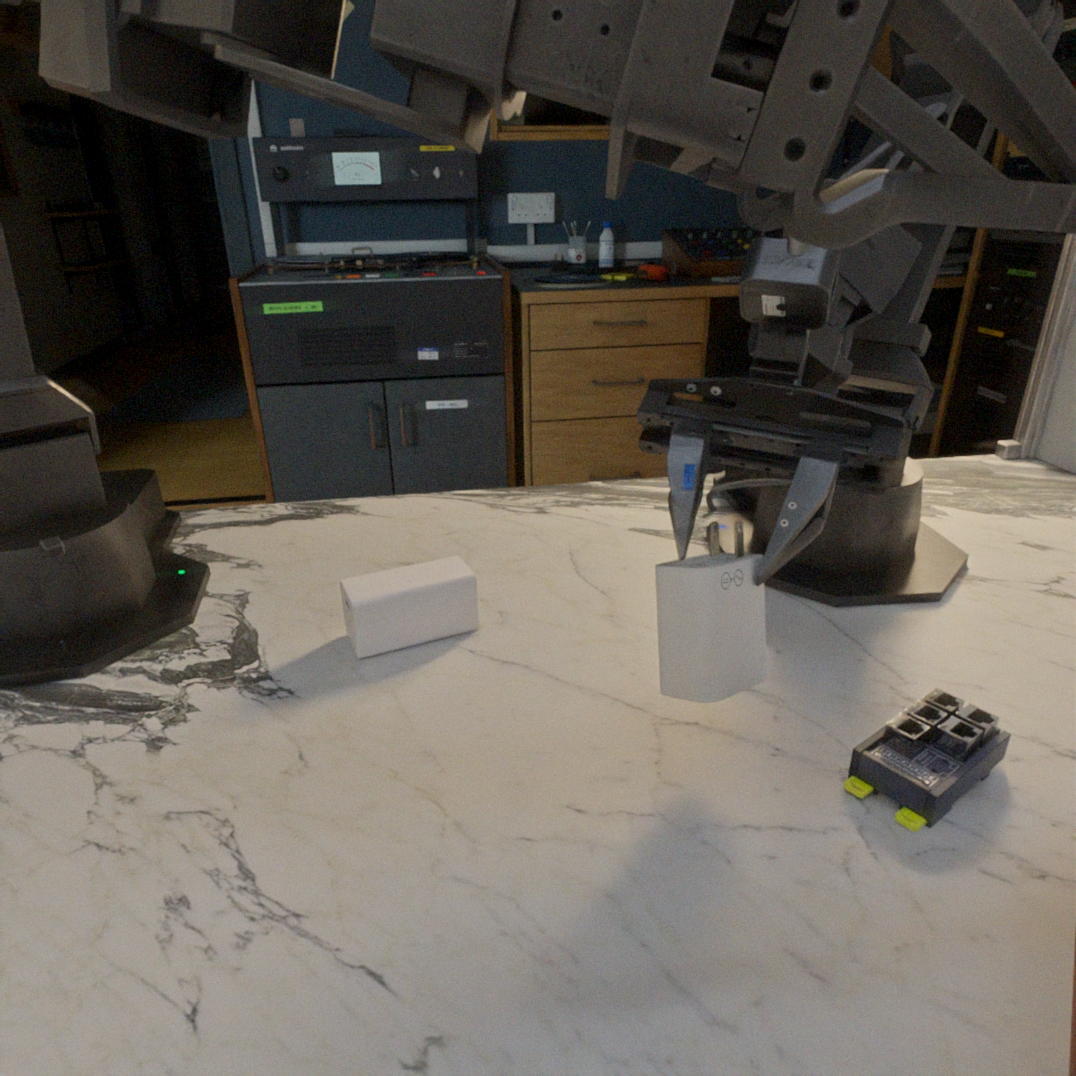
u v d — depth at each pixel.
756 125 0.152
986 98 0.158
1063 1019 0.304
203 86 0.250
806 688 0.503
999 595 0.612
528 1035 0.300
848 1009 0.308
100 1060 0.294
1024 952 0.330
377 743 0.459
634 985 0.318
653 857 0.378
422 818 0.404
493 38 0.190
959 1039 0.297
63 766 0.445
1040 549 0.687
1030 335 1.781
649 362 2.073
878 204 0.156
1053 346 0.855
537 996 0.314
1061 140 0.158
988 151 2.606
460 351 1.983
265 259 2.320
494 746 0.455
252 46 0.196
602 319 2.005
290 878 0.370
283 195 2.212
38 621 0.542
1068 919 0.344
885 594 0.597
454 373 2.005
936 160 0.224
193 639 0.569
